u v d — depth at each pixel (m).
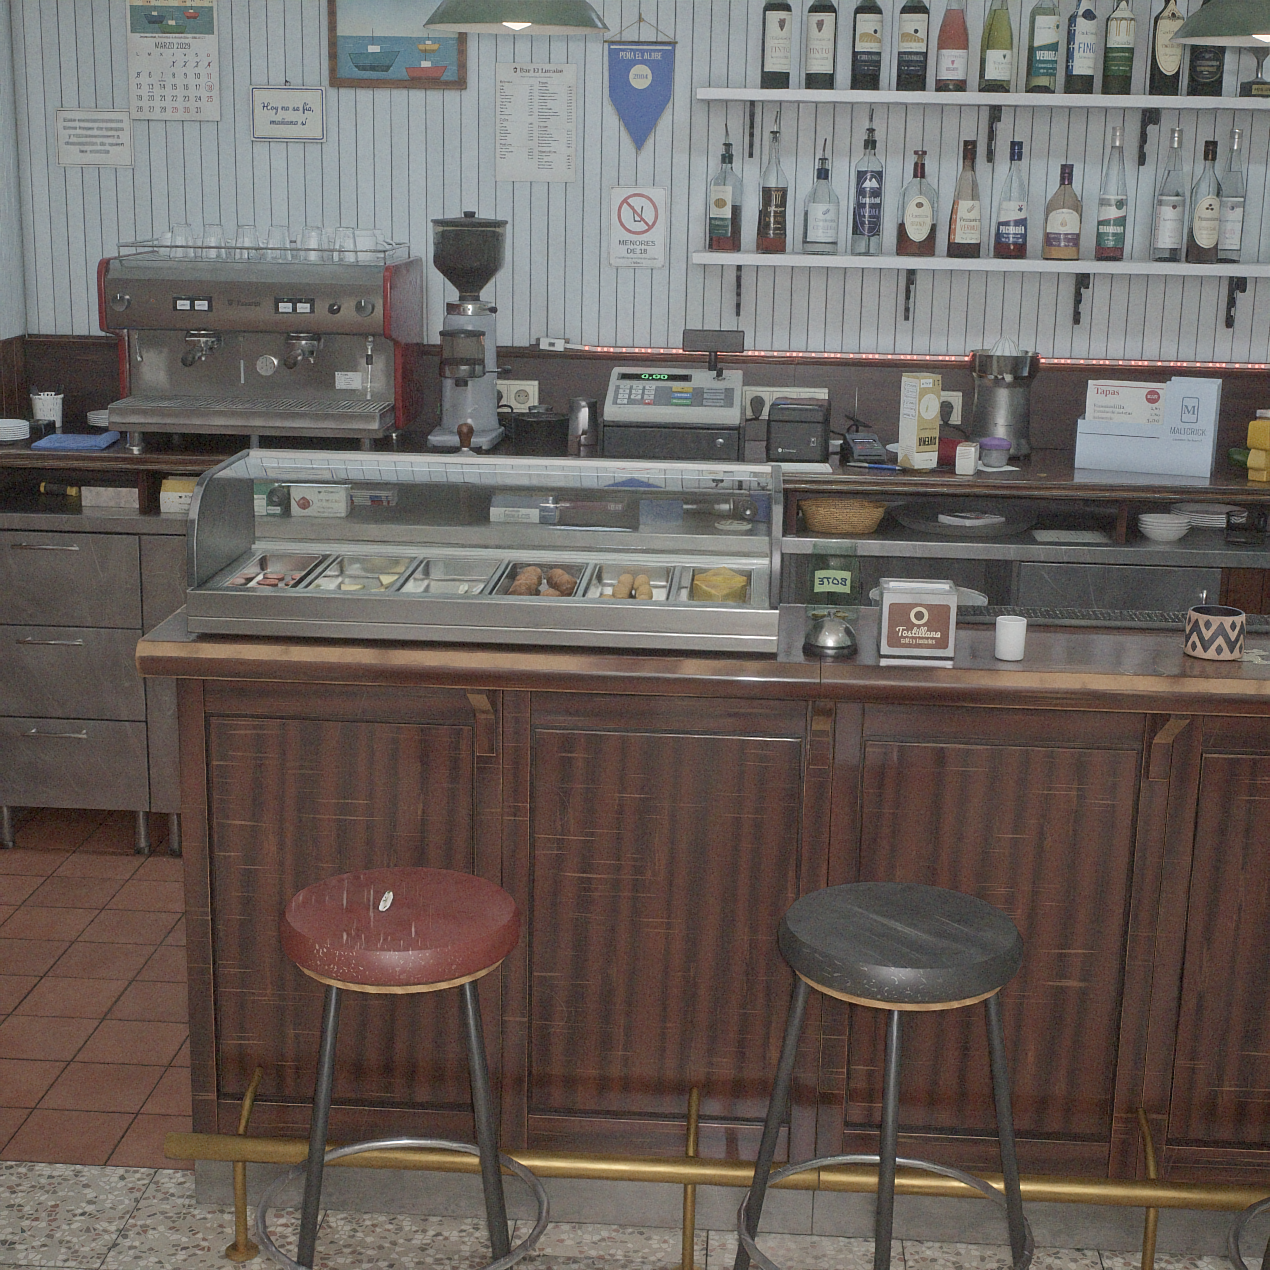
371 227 5.212
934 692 2.918
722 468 3.231
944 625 2.969
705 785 3.195
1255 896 3.179
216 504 3.092
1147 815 3.148
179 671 2.990
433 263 5.006
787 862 3.216
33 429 5.068
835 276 5.165
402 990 2.641
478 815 3.221
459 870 3.256
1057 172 5.068
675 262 5.183
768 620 2.945
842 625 2.990
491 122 5.130
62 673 4.954
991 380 4.990
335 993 2.684
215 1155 3.216
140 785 5.011
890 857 3.203
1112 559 4.716
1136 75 5.001
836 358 5.206
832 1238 3.357
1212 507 5.067
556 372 5.249
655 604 2.963
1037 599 4.752
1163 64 4.835
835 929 2.704
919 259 4.984
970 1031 3.264
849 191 5.113
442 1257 3.276
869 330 5.191
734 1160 3.186
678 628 2.957
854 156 5.091
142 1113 3.744
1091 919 3.205
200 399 4.939
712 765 3.186
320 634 2.995
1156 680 2.901
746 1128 3.322
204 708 3.214
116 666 4.941
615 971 3.280
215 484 3.082
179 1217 3.382
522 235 5.192
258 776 3.240
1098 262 4.958
